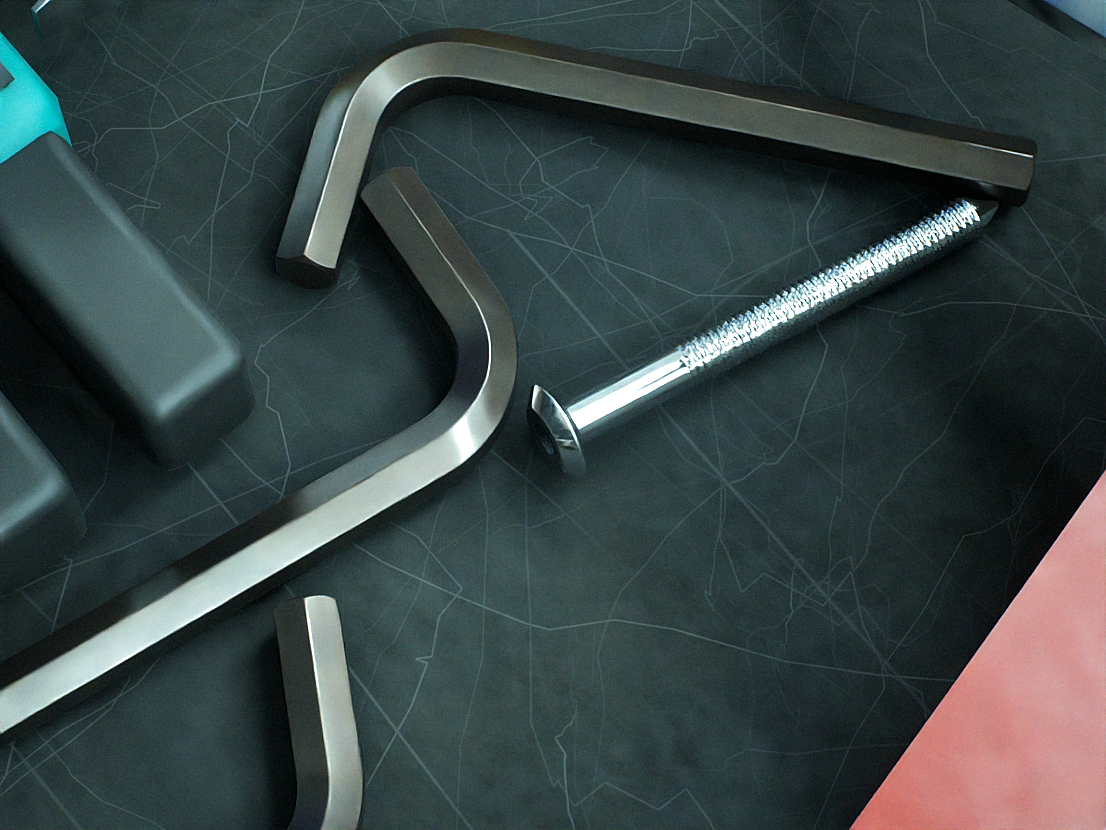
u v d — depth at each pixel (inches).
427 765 14.99
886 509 15.71
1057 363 16.13
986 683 13.01
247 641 15.28
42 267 15.16
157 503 15.63
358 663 15.24
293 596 15.40
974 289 16.33
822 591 15.48
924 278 16.36
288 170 16.59
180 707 15.10
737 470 15.79
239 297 16.21
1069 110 16.89
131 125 16.71
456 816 14.87
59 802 14.85
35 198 15.33
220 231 16.40
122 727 15.04
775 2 17.19
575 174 16.62
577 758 15.03
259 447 15.79
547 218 16.48
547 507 15.67
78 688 14.78
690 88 16.37
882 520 15.68
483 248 16.38
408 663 15.24
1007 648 13.09
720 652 15.31
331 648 14.86
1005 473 15.82
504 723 15.10
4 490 14.56
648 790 14.96
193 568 15.02
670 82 16.39
